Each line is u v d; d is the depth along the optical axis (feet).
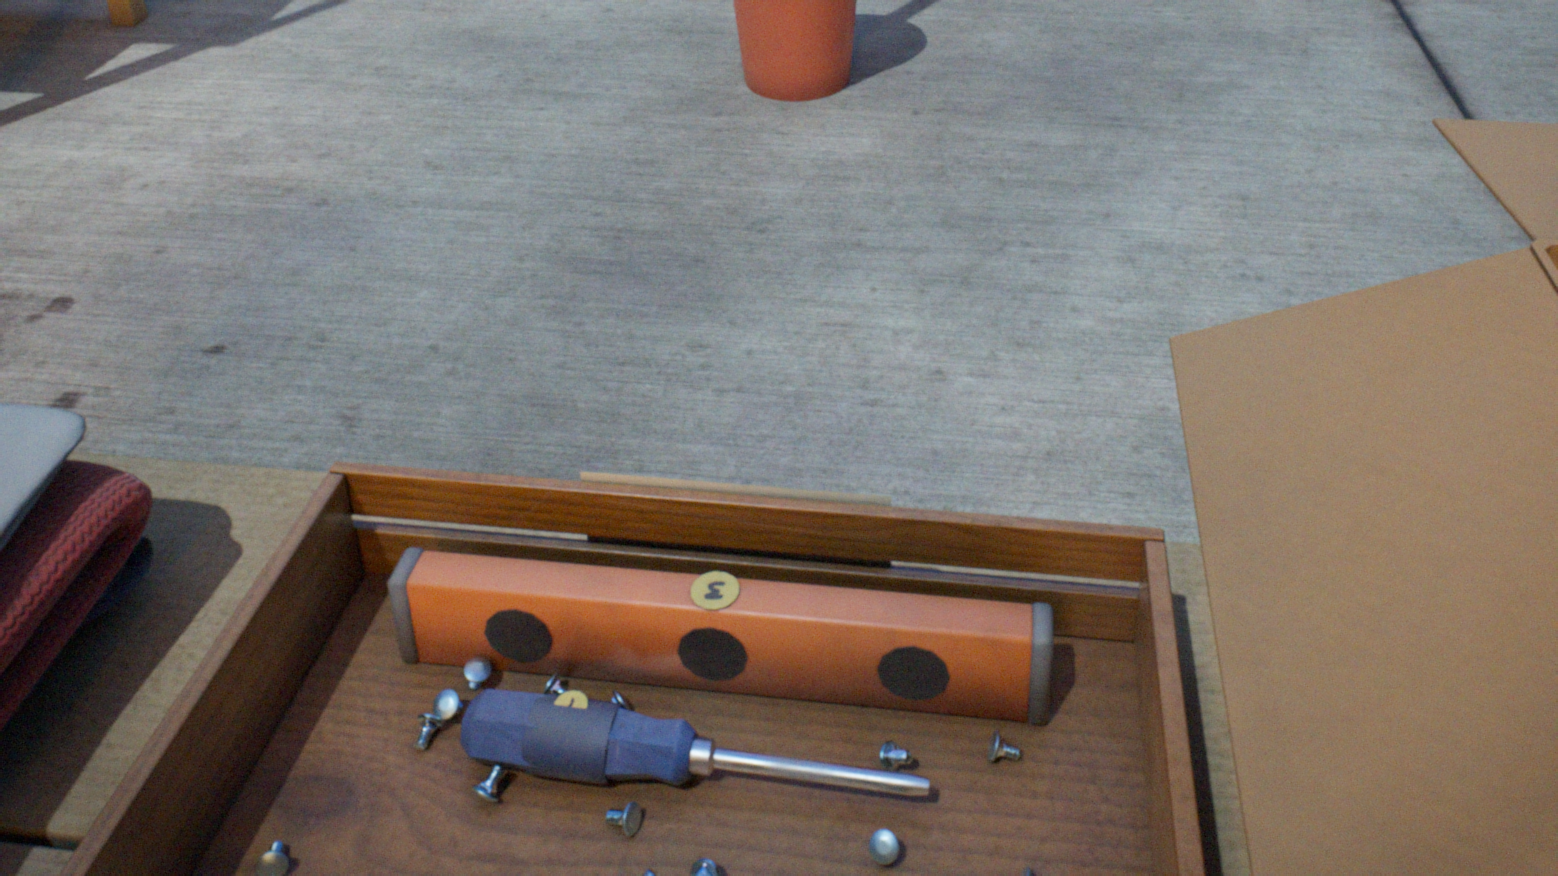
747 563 2.179
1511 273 1.774
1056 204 6.108
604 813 1.889
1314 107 6.935
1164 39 7.718
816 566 2.168
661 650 2.045
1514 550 1.406
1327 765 1.279
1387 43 7.631
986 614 1.991
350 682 2.092
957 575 2.148
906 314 5.368
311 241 5.906
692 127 6.821
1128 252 5.748
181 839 1.787
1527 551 1.399
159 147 6.700
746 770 1.897
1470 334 1.705
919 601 2.014
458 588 2.052
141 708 2.099
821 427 4.770
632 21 8.046
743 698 2.057
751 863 1.821
